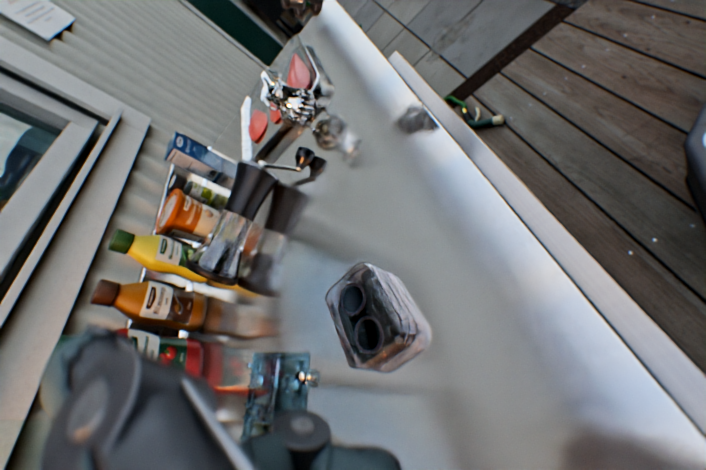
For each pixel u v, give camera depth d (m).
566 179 0.970
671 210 0.762
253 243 0.508
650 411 0.145
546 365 0.179
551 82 1.116
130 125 0.847
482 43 1.436
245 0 2.965
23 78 0.725
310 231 0.403
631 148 0.869
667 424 0.140
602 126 0.943
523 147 1.098
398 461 0.080
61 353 0.067
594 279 0.224
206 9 1.974
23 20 0.829
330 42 0.603
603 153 0.914
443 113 0.395
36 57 0.763
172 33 1.426
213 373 0.441
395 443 0.223
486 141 1.216
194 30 1.630
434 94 0.420
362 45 0.500
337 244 0.354
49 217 0.698
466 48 1.499
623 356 0.158
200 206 0.639
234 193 0.484
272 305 0.401
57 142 0.701
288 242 0.432
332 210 0.386
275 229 0.473
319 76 0.577
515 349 0.193
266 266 0.449
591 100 0.994
